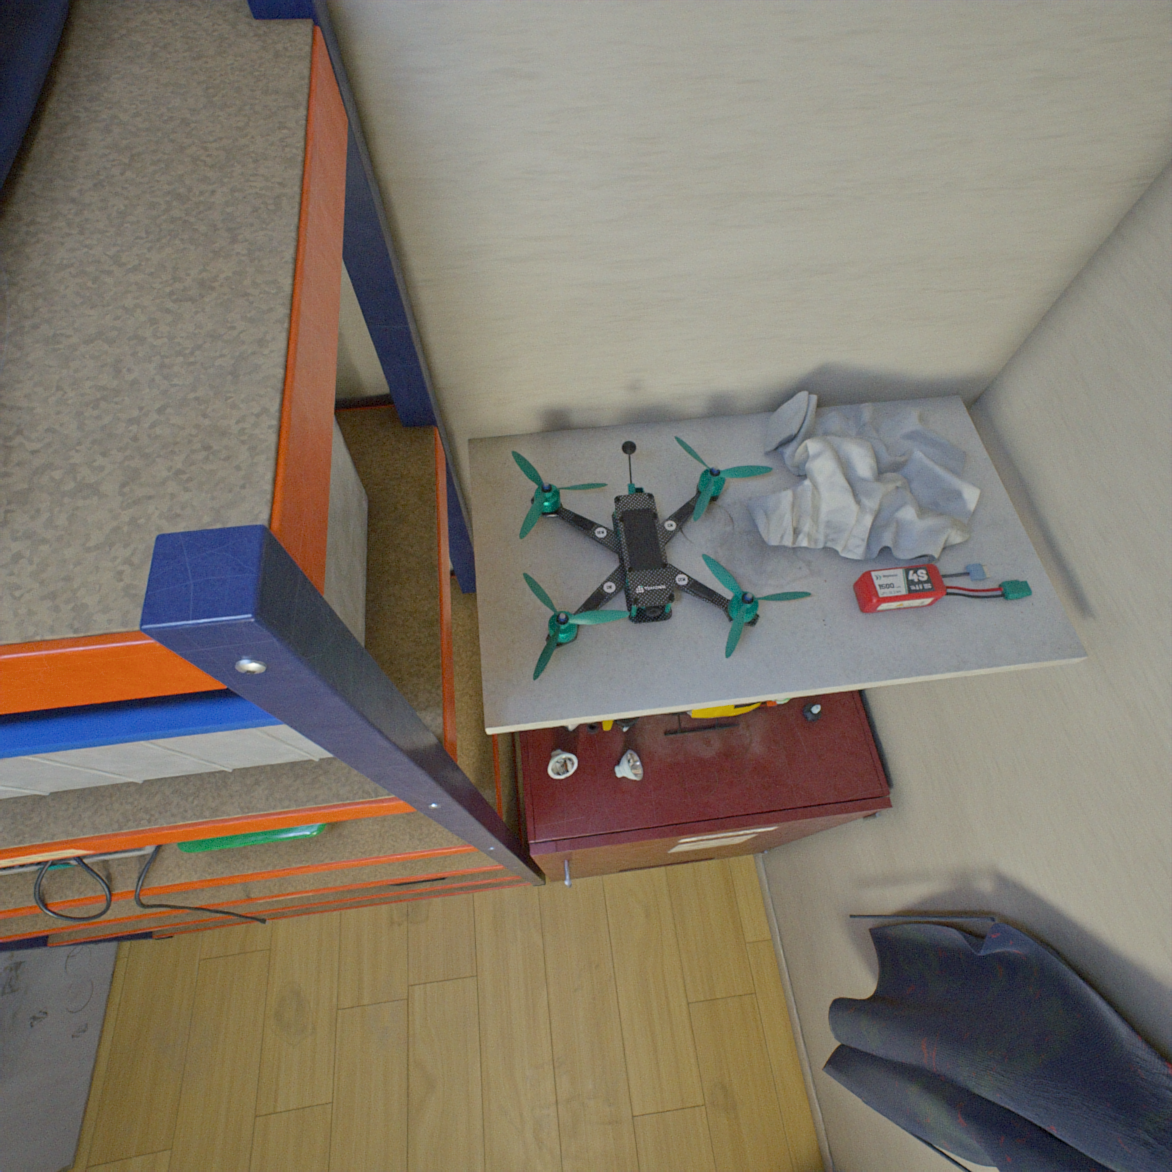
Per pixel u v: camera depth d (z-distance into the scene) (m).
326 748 0.330
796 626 0.646
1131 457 0.604
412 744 0.384
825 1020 1.535
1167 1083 0.590
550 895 1.907
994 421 0.769
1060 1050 0.695
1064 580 0.693
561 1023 1.770
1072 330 0.653
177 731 0.358
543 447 0.737
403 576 0.573
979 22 0.443
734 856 1.847
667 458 0.733
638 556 0.635
